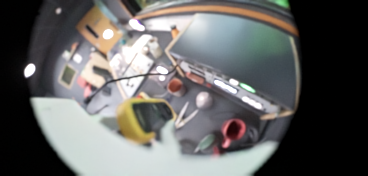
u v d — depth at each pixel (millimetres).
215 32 276
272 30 133
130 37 1369
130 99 73
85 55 2223
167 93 509
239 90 205
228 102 315
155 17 827
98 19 2021
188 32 349
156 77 554
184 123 365
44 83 981
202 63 240
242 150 146
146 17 933
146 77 643
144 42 1028
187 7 476
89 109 2404
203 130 303
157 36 955
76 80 2147
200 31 317
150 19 860
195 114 367
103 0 1173
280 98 64
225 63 202
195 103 398
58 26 1033
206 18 347
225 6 300
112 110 1718
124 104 65
